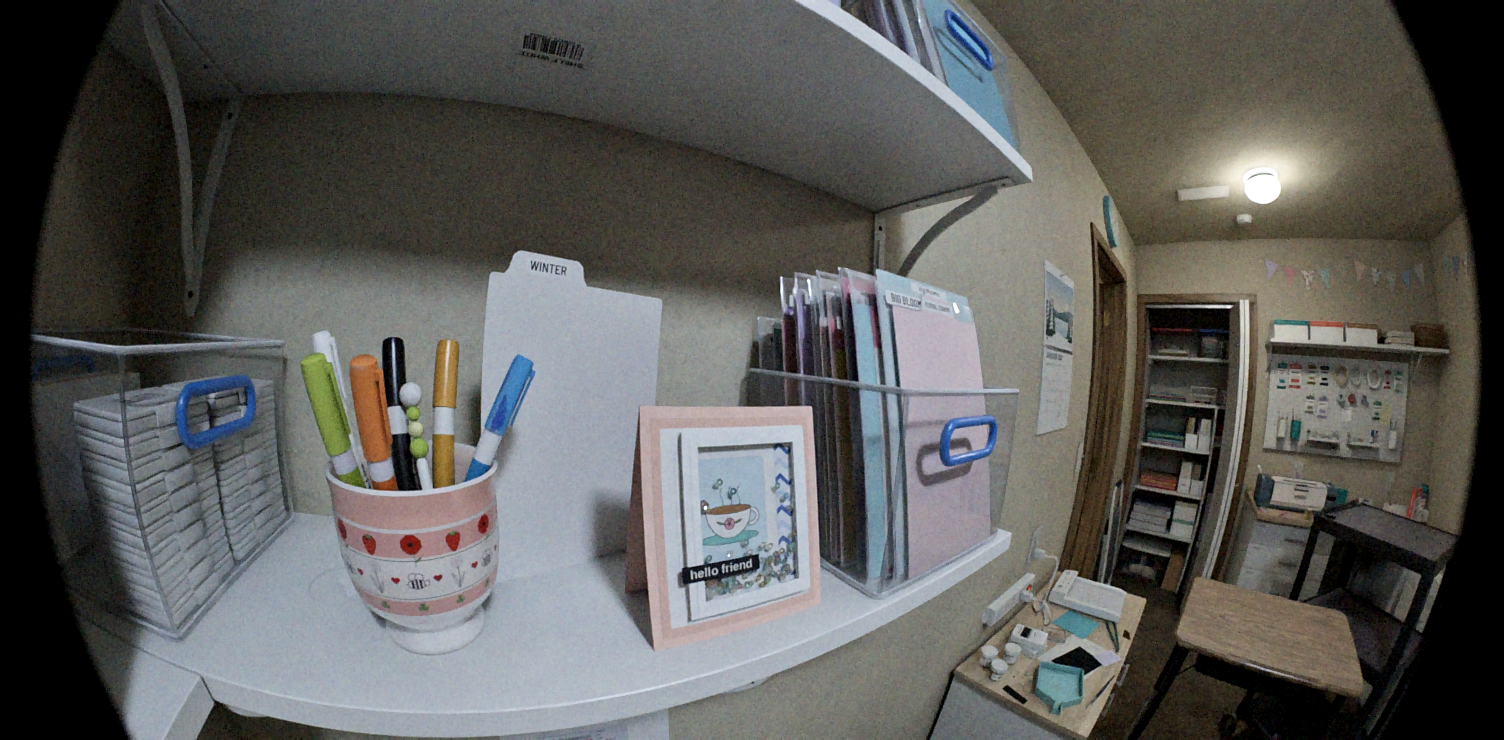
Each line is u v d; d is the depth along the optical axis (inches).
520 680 5.71
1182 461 78.69
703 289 16.12
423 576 5.14
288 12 3.63
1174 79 26.19
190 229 4.50
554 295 10.00
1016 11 28.35
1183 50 21.44
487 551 6.56
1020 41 32.48
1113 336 67.84
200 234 5.05
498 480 8.93
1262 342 48.86
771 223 17.65
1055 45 30.93
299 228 7.88
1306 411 36.37
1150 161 44.45
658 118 13.17
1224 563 50.30
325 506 8.66
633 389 12.25
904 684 26.73
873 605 9.86
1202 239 61.80
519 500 9.38
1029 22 29.17
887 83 10.14
